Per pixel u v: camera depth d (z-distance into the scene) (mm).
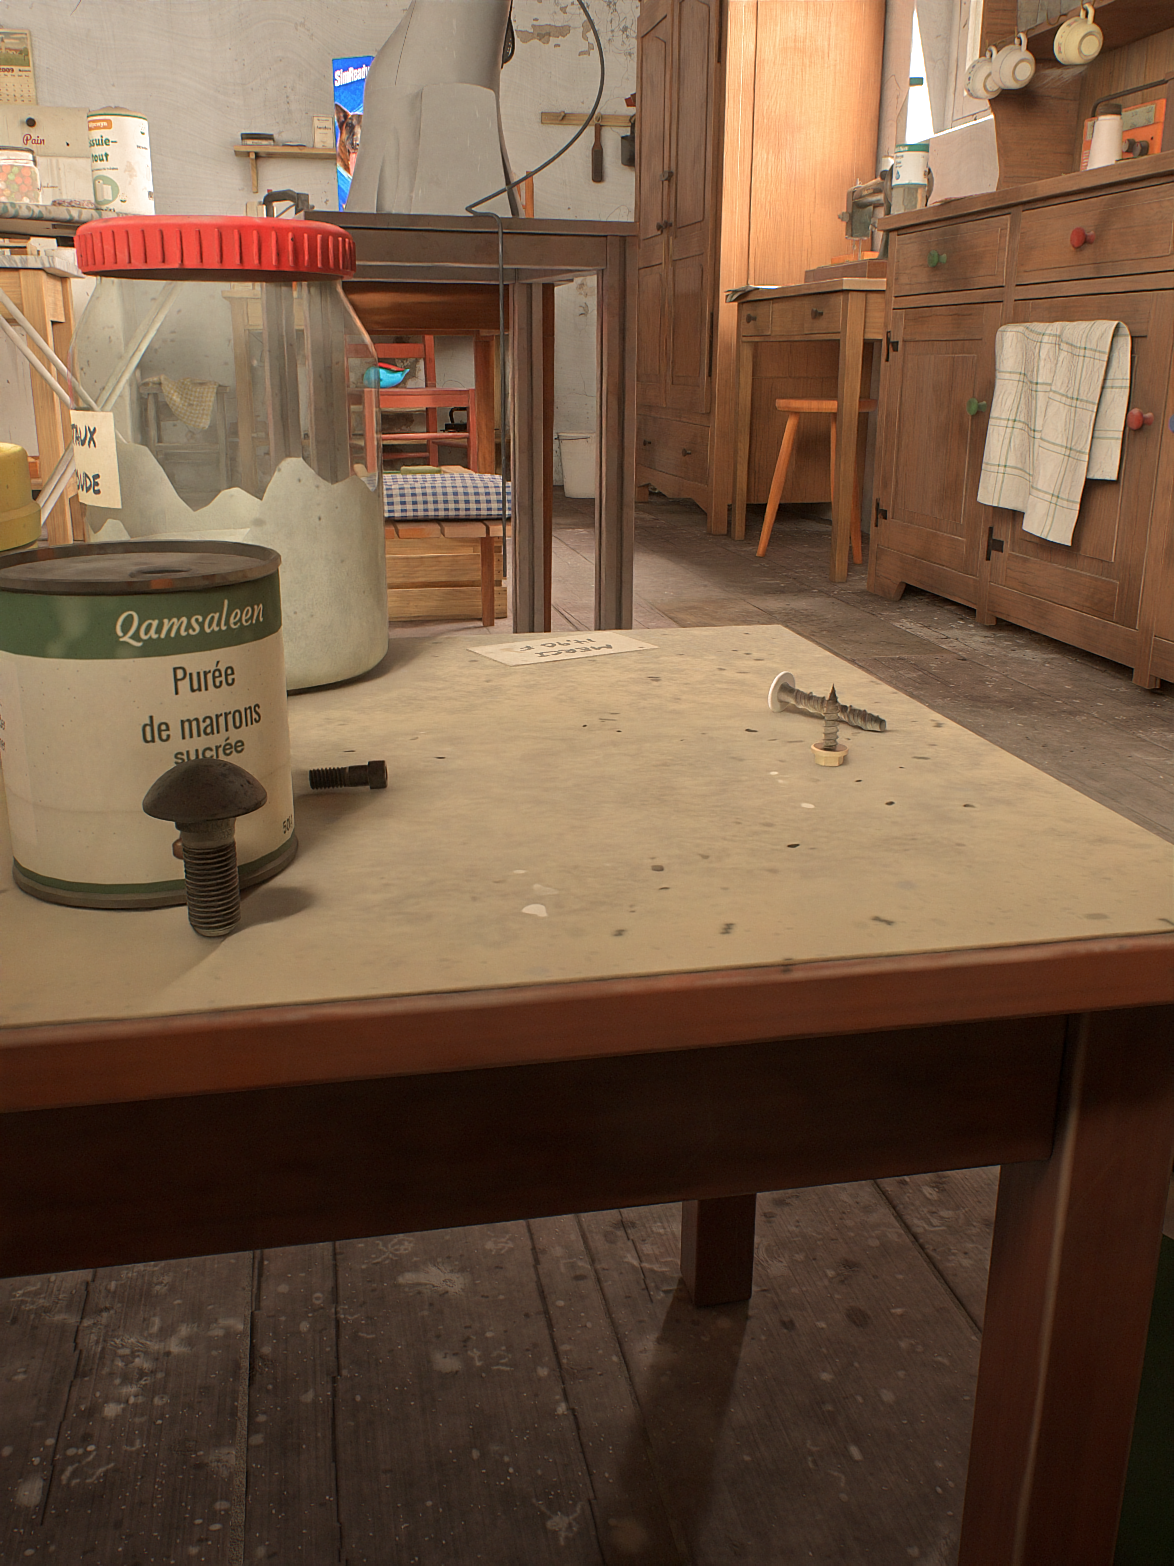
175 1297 871
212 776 351
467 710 603
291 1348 827
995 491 2636
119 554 431
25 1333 839
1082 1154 412
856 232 3789
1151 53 2913
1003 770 518
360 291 2116
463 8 1642
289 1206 372
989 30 3107
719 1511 710
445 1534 697
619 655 714
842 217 3792
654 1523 704
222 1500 717
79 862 382
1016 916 383
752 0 4110
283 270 580
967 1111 407
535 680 659
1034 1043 404
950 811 471
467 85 1628
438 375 6017
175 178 5600
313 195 5717
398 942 365
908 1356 821
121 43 5423
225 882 362
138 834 379
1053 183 2490
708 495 4573
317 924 376
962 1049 400
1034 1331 436
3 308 3753
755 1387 796
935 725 581
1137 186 2288
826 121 4246
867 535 4552
